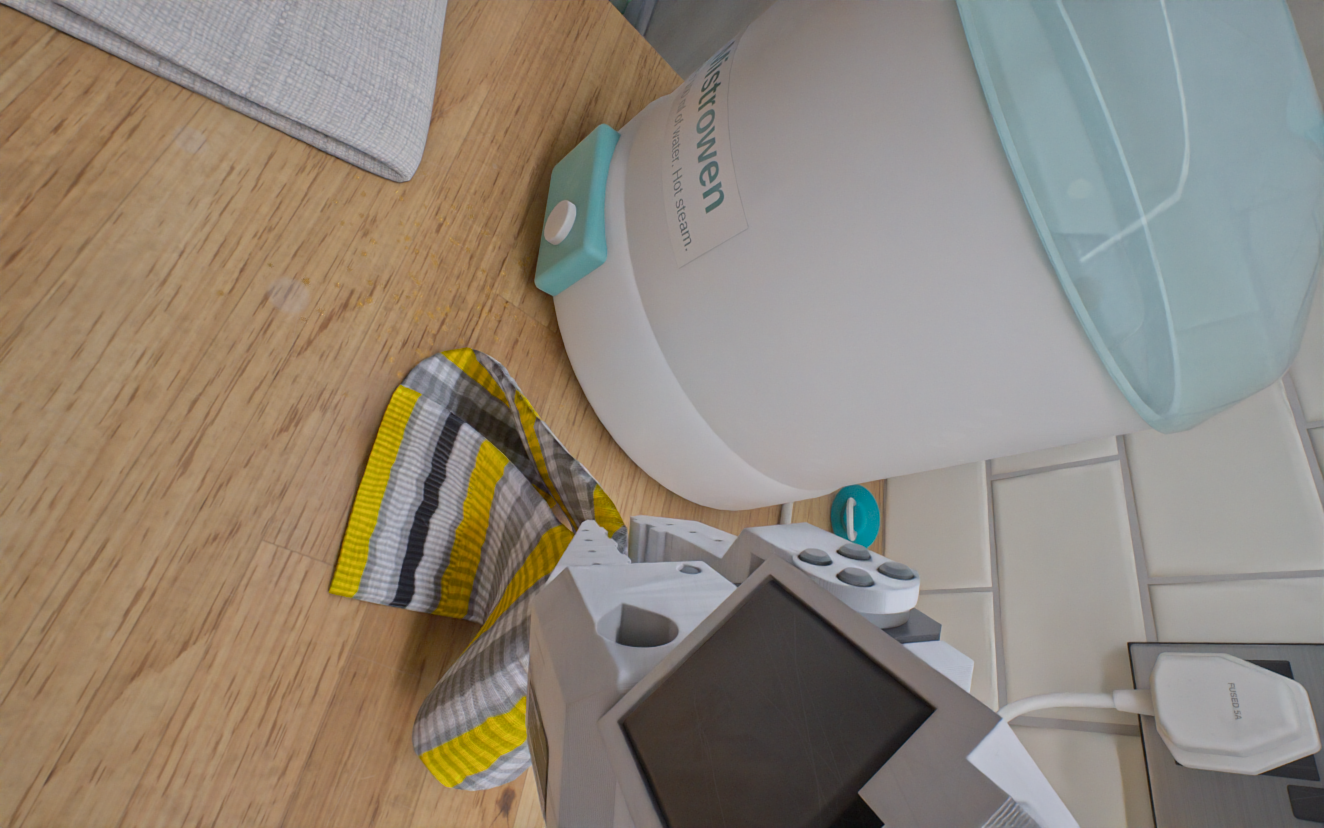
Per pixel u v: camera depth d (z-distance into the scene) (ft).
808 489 1.030
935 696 0.175
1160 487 1.189
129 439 0.648
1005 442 0.776
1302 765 0.882
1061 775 1.101
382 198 0.898
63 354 0.629
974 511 1.427
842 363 0.738
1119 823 1.019
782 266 0.724
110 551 0.618
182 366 0.693
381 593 0.758
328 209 0.842
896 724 0.176
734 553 0.453
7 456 0.586
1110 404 0.663
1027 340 0.624
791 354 0.766
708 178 0.779
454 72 1.036
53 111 0.670
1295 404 1.104
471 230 0.985
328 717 0.705
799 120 0.685
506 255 1.018
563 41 1.230
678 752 0.217
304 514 0.737
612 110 1.278
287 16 0.831
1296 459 1.065
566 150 1.164
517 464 0.919
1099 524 1.235
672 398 0.899
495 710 0.616
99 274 0.663
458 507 0.791
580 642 0.306
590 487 0.636
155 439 0.662
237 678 0.660
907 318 0.667
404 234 0.907
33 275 0.628
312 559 0.732
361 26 0.900
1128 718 1.074
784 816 0.176
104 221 0.677
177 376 0.687
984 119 0.558
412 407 0.755
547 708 0.317
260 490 0.714
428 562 0.801
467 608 0.824
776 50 0.734
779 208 0.710
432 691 0.709
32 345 0.616
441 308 0.918
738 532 1.229
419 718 0.690
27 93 0.659
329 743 0.700
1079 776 1.082
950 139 0.579
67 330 0.636
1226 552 1.076
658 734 0.230
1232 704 0.900
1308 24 1.397
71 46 0.695
